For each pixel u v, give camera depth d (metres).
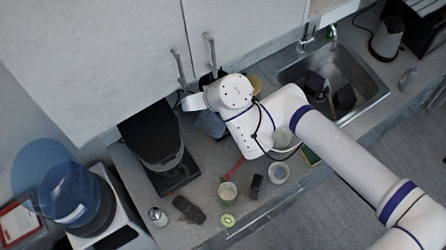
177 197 1.495
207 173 1.561
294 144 1.611
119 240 1.702
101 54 0.730
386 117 1.661
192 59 0.940
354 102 1.811
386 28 1.636
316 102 1.895
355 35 1.881
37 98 0.704
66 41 0.640
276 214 2.171
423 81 1.751
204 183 1.542
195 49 0.913
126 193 1.878
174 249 1.421
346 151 0.891
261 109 1.046
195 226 1.462
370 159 0.858
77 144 0.928
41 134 1.286
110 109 0.900
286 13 1.010
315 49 1.834
